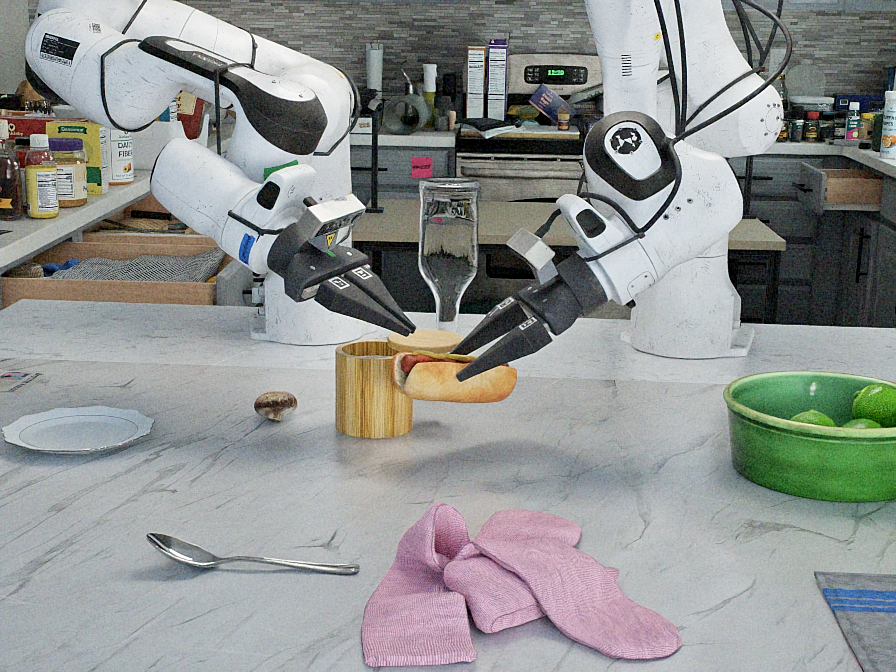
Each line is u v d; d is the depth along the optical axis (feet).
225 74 5.126
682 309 6.168
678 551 3.984
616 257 4.619
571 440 4.979
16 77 18.465
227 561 3.793
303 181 4.877
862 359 6.237
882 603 3.608
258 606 3.570
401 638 3.345
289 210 4.906
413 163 16.473
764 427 4.448
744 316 16.779
